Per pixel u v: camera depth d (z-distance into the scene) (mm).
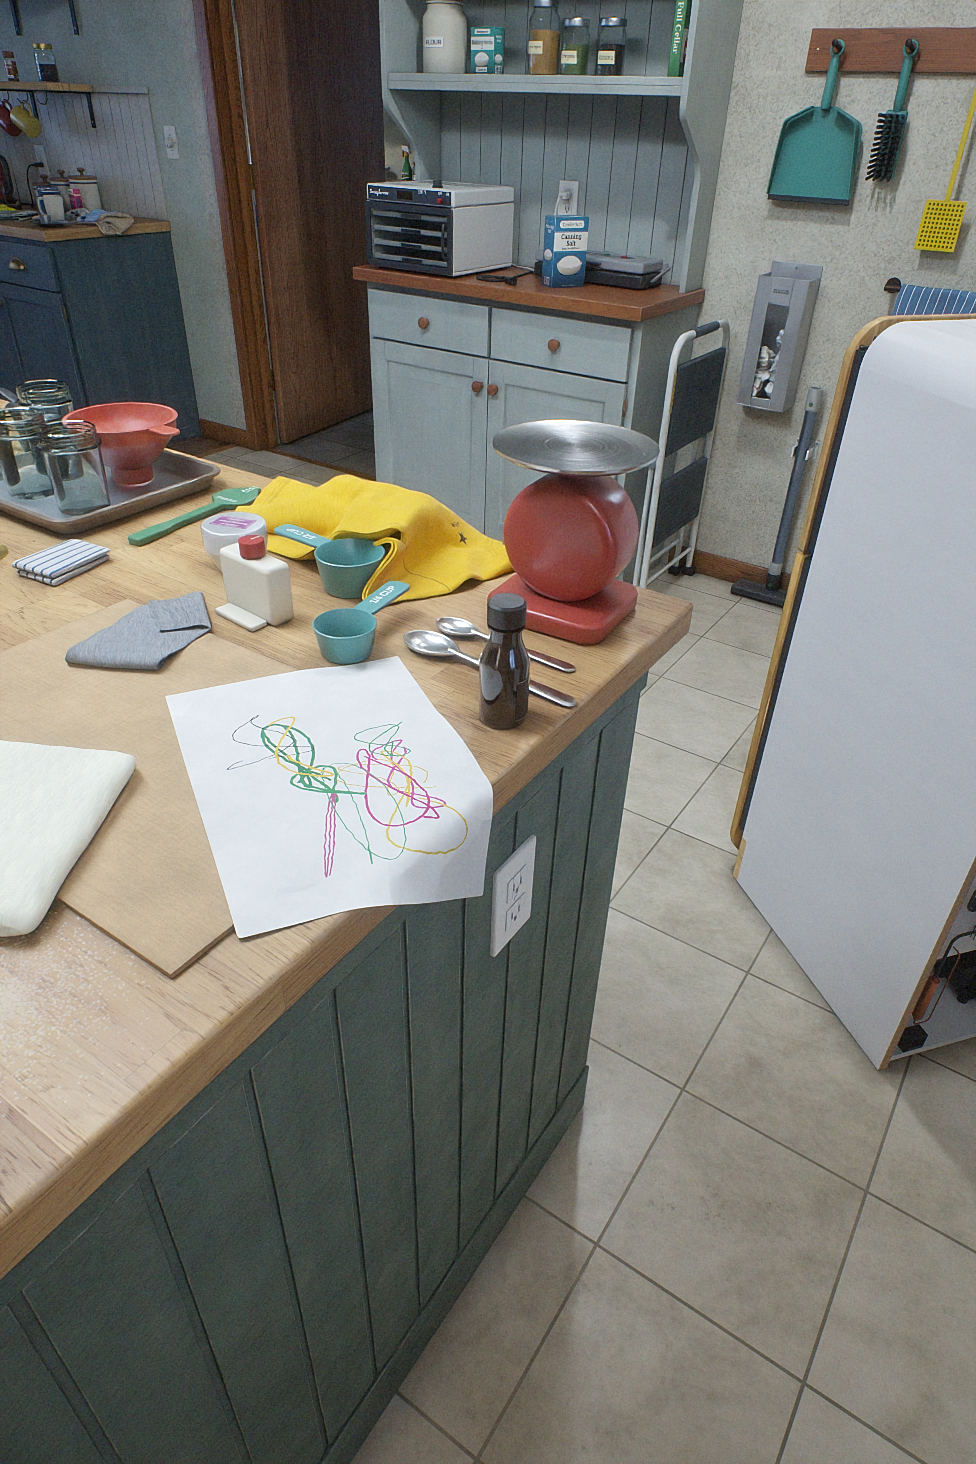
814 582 1513
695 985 1684
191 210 3764
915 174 2345
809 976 1701
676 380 2533
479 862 677
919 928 1388
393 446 3213
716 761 2277
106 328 3791
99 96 3743
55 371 3856
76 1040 489
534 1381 1149
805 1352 1186
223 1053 510
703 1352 1182
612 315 2506
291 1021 615
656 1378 1156
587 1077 1429
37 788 630
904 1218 1336
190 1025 499
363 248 4378
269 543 1039
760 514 3004
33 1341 511
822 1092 1506
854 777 1486
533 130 2819
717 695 2539
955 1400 1146
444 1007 843
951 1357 1187
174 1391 661
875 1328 1212
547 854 935
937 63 2205
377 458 3271
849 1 2257
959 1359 1185
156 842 614
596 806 1015
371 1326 983
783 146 2445
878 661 1389
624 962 1725
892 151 2324
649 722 2414
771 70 2415
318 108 3842
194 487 1165
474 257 2799
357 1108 759
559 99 2734
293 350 4132
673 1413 1126
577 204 2848
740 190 2589
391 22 2666
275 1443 861
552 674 825
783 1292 1246
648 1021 1614
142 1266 571
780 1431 1113
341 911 573
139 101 3638
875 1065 1545
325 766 690
